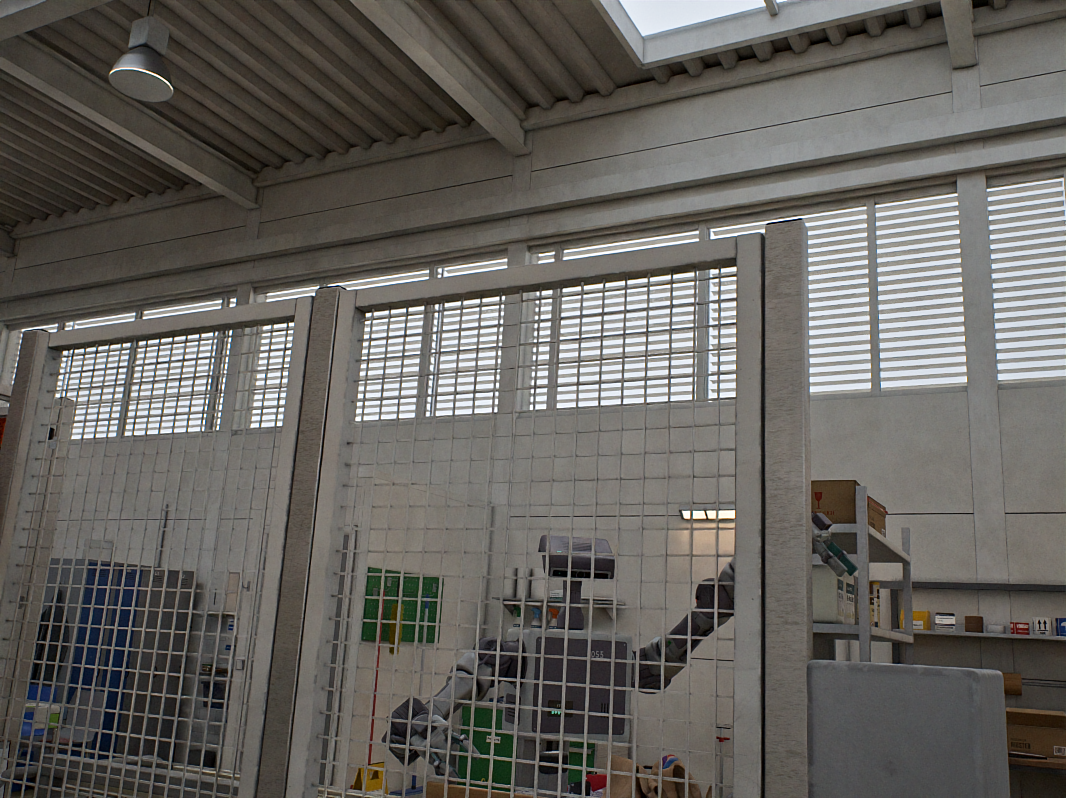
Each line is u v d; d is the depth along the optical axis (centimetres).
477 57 787.6
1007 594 606.2
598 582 733.3
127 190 1058.9
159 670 863.2
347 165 948.6
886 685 53.2
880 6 690.8
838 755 53.5
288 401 190.0
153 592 862.6
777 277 149.8
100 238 1110.7
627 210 790.3
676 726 681.2
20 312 1135.7
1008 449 625.6
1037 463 616.1
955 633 585.9
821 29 733.1
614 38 758.5
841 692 54.2
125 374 1042.6
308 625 175.1
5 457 226.4
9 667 366.6
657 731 686.5
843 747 53.5
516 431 797.4
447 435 827.7
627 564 726.1
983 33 695.5
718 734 666.8
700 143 781.9
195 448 961.9
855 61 736.9
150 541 960.2
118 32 780.9
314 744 170.4
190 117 914.1
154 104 881.1
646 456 739.5
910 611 473.9
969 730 50.9
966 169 675.0
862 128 722.0
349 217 939.9
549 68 788.2
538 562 760.2
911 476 648.8
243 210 1011.4
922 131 689.2
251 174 992.0
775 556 139.9
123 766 189.6
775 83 763.7
